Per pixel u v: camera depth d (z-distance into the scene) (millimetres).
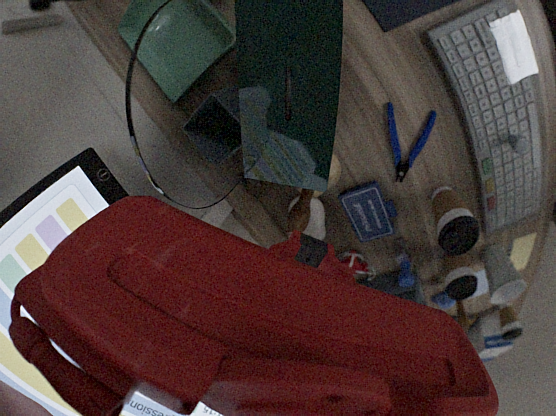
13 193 134
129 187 263
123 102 284
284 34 109
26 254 89
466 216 191
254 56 125
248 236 405
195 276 67
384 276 423
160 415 110
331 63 112
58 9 183
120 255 63
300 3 92
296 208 245
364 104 253
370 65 217
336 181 337
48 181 116
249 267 80
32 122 161
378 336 64
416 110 226
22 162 148
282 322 62
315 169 165
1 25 94
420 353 58
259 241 408
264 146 168
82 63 229
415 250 361
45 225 107
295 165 169
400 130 253
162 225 83
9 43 119
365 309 77
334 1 84
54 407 59
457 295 256
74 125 212
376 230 350
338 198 341
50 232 109
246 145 173
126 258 64
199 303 61
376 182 308
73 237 56
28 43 146
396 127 253
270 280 78
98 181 153
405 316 78
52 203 115
